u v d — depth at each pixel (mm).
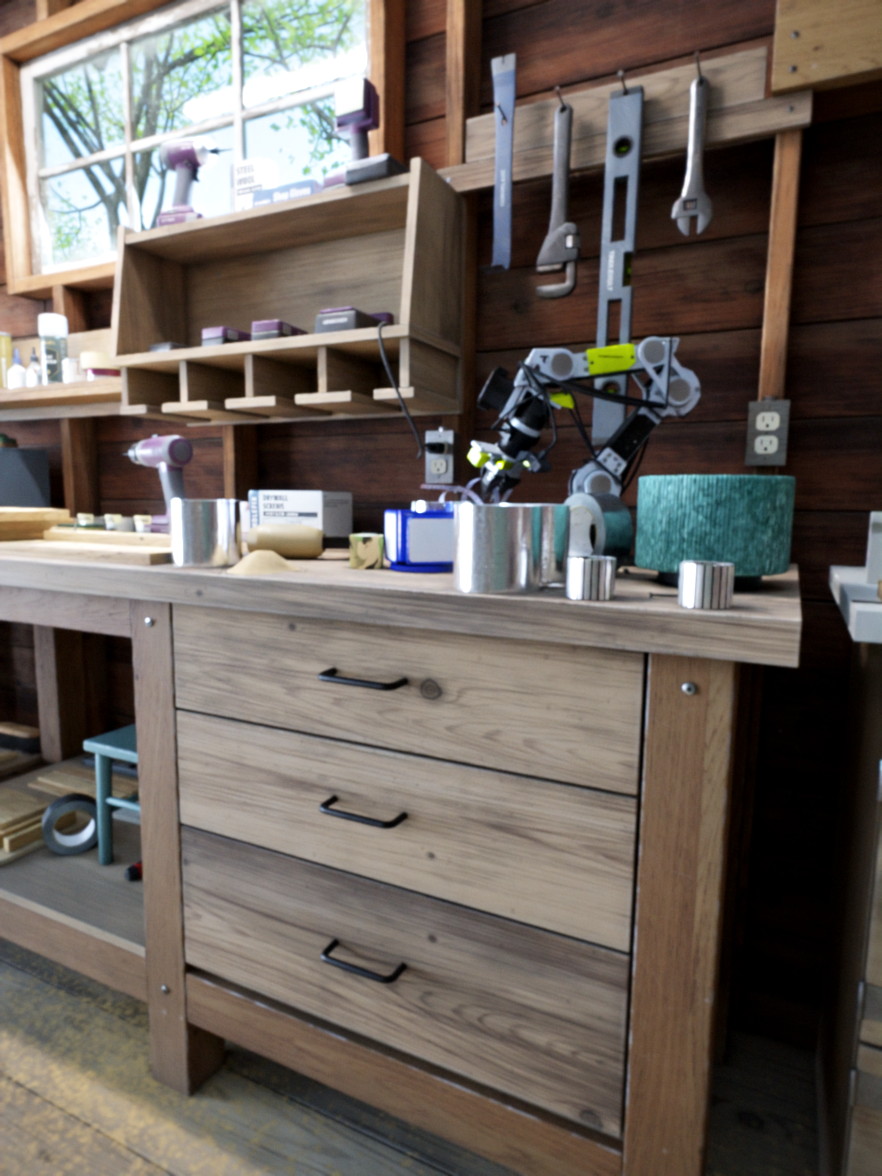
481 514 803
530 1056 892
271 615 999
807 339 1265
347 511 1559
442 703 892
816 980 1377
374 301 1520
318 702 979
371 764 951
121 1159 1086
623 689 787
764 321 1216
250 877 1074
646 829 793
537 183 1445
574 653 807
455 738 889
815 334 1258
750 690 1188
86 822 1636
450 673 882
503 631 790
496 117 1320
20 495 1993
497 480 1224
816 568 1298
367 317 1366
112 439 2074
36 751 2072
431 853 924
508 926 885
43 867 1457
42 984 1470
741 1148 1115
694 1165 812
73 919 1283
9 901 1371
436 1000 946
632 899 811
